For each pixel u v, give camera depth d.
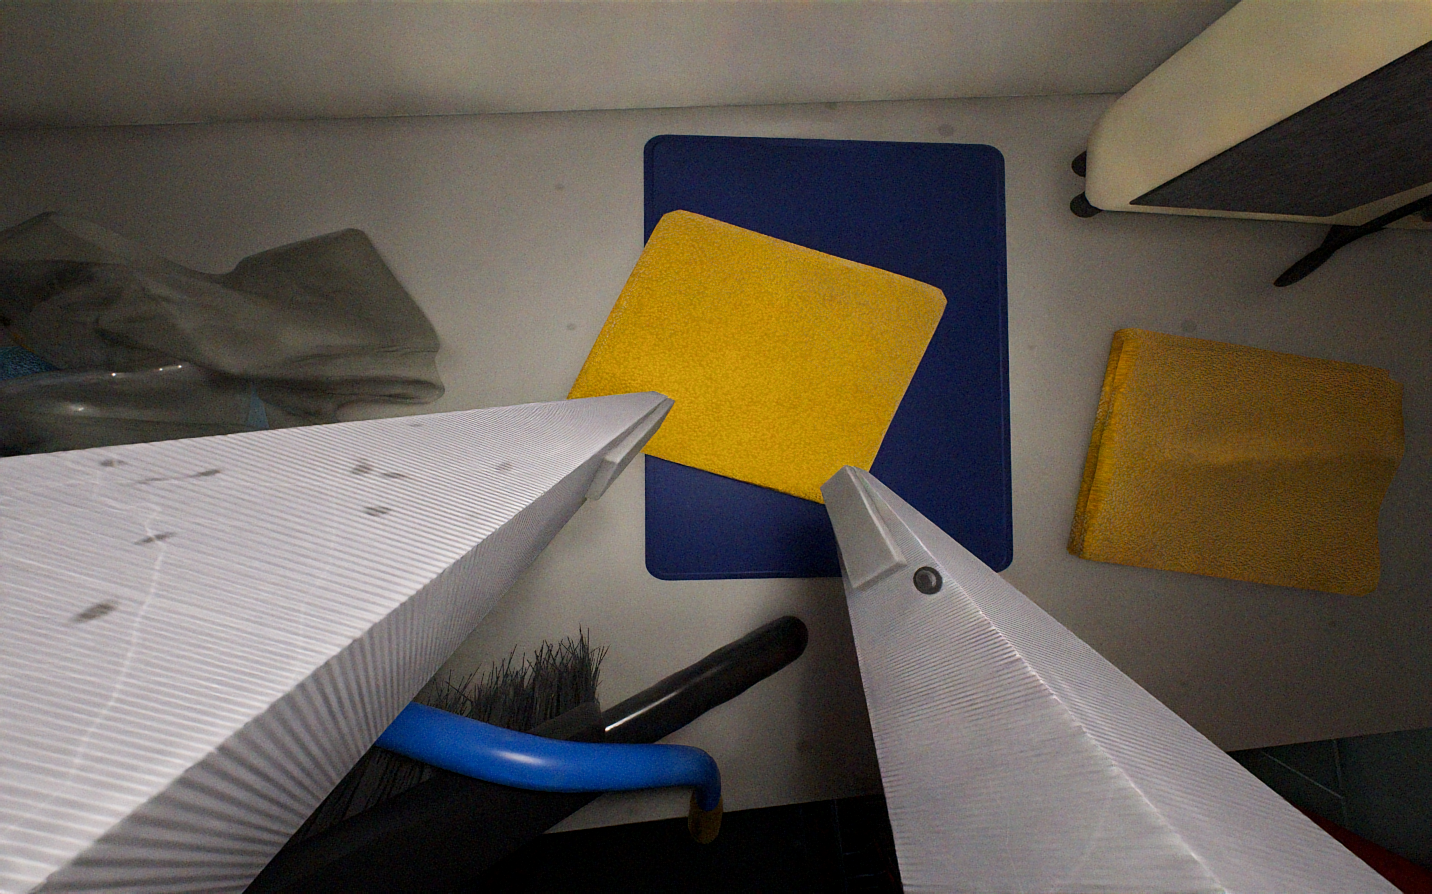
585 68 0.188
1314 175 0.171
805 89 0.209
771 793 0.211
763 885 1.096
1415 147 0.153
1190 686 0.223
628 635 0.209
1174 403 0.213
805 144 0.217
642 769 0.130
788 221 0.216
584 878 1.073
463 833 0.113
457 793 0.114
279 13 0.156
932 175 0.220
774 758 0.212
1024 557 0.220
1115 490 0.211
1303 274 0.219
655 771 0.133
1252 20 0.143
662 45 0.180
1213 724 0.224
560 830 0.206
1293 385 0.218
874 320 0.206
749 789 0.211
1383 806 0.304
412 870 0.106
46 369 0.195
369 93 0.193
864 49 0.189
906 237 0.219
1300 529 0.216
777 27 0.175
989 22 0.180
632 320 0.200
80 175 0.201
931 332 0.207
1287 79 0.135
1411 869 0.176
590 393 0.199
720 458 0.201
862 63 0.196
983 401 0.219
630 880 1.079
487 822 0.116
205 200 0.203
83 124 0.199
